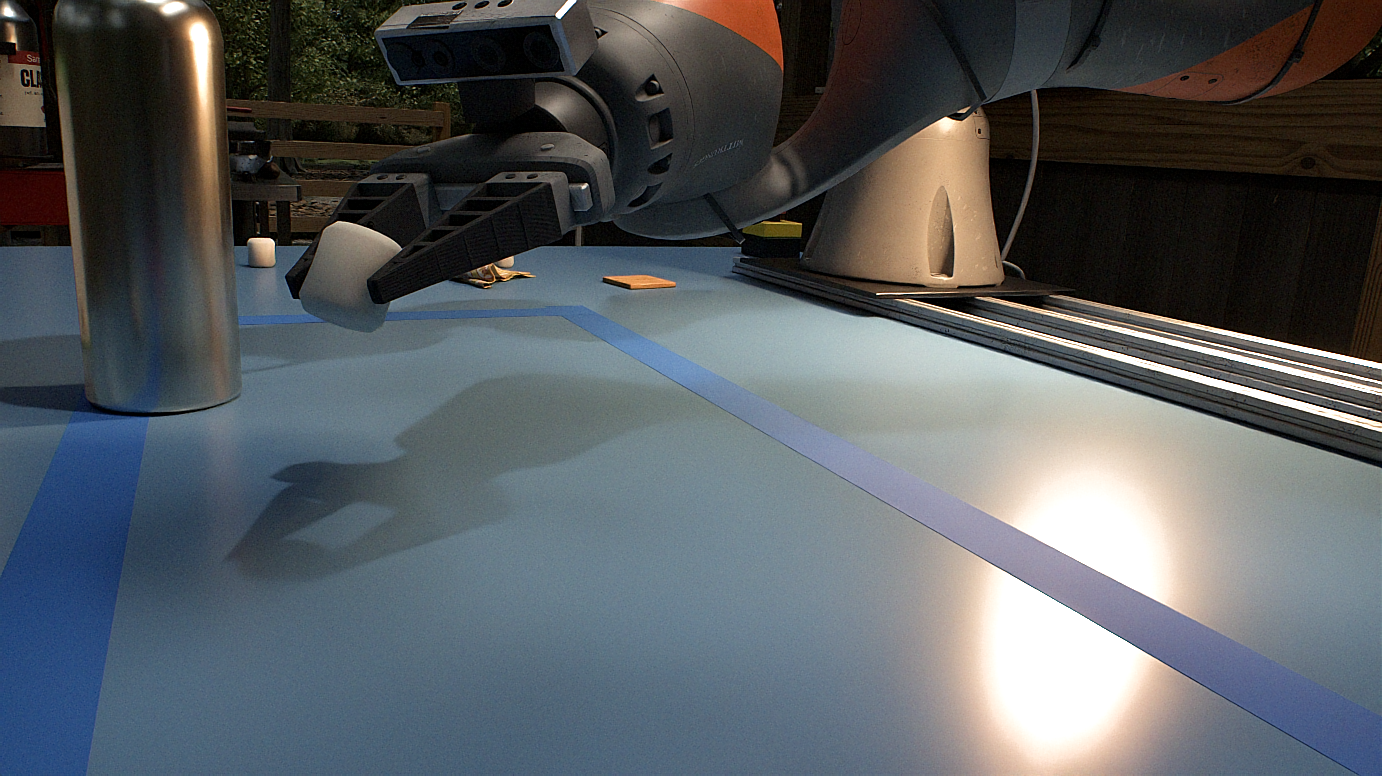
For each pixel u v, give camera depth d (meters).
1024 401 0.676
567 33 0.367
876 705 0.292
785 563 0.389
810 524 0.432
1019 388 0.714
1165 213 2.216
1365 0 0.552
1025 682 0.309
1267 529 0.455
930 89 0.531
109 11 0.480
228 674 0.288
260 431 0.518
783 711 0.286
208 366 0.545
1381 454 0.571
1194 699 0.304
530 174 0.369
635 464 0.499
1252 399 0.643
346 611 0.331
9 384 0.579
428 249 0.330
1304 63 0.569
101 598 0.329
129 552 0.365
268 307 0.866
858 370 0.744
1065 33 0.523
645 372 0.699
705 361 0.745
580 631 0.327
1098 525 0.449
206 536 0.383
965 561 0.401
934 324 0.929
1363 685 0.317
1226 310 2.093
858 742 0.273
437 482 0.458
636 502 0.447
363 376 0.644
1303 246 1.930
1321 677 0.321
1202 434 0.615
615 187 0.459
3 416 0.518
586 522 0.420
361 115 8.606
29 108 1.951
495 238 0.349
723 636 0.329
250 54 28.589
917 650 0.326
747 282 1.194
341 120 8.544
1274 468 0.551
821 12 3.558
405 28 0.389
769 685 0.300
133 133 0.495
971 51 0.515
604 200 0.382
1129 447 0.578
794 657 0.317
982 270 1.064
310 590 0.344
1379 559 0.425
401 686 0.288
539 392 0.629
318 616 0.326
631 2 0.464
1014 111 2.554
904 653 0.324
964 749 0.272
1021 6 0.506
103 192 0.500
